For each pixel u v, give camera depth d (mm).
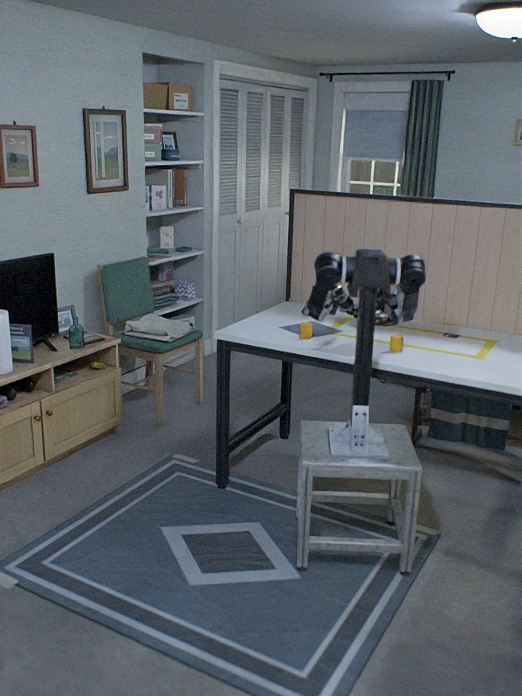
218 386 3170
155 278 5259
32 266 3363
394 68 5789
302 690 2128
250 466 3564
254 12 3496
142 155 4274
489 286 3195
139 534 2925
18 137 3426
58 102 3620
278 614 2462
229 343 3081
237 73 5018
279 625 2407
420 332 3187
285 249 6244
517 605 2555
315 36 4280
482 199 5698
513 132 5457
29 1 3355
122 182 4146
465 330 3242
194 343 4211
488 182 5642
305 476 2584
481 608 2533
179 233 5120
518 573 2744
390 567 2749
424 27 3814
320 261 2527
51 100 3577
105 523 2999
